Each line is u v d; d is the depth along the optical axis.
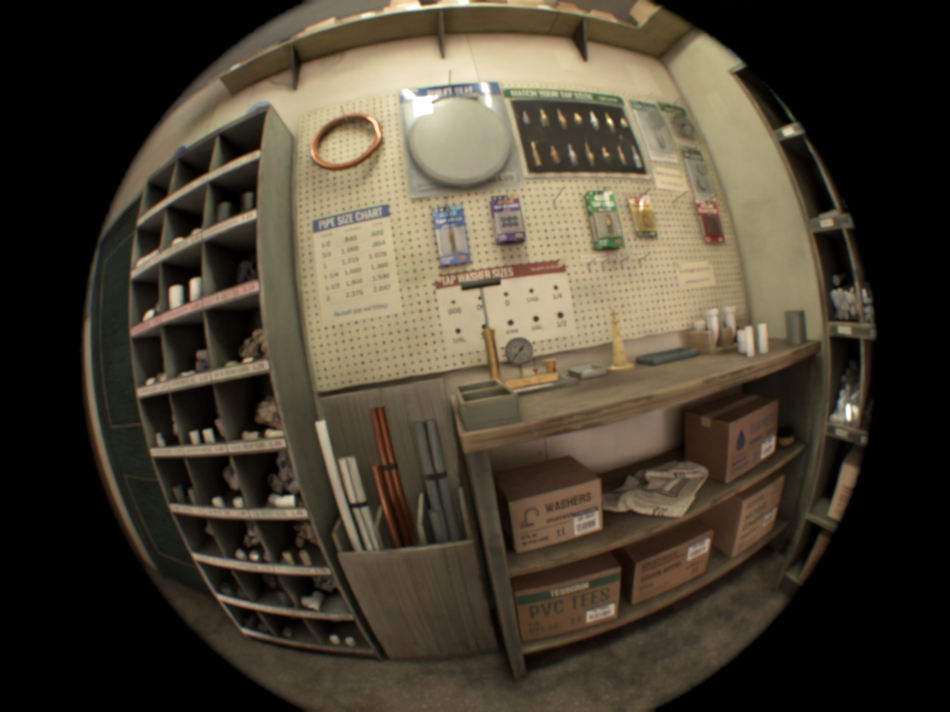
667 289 1.285
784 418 1.083
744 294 1.357
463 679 0.878
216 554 0.945
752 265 1.273
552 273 1.235
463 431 0.772
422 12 0.934
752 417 0.957
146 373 0.908
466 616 0.998
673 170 1.266
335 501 1.162
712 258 1.304
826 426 0.667
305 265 1.148
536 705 0.684
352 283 1.169
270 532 0.987
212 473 1.017
